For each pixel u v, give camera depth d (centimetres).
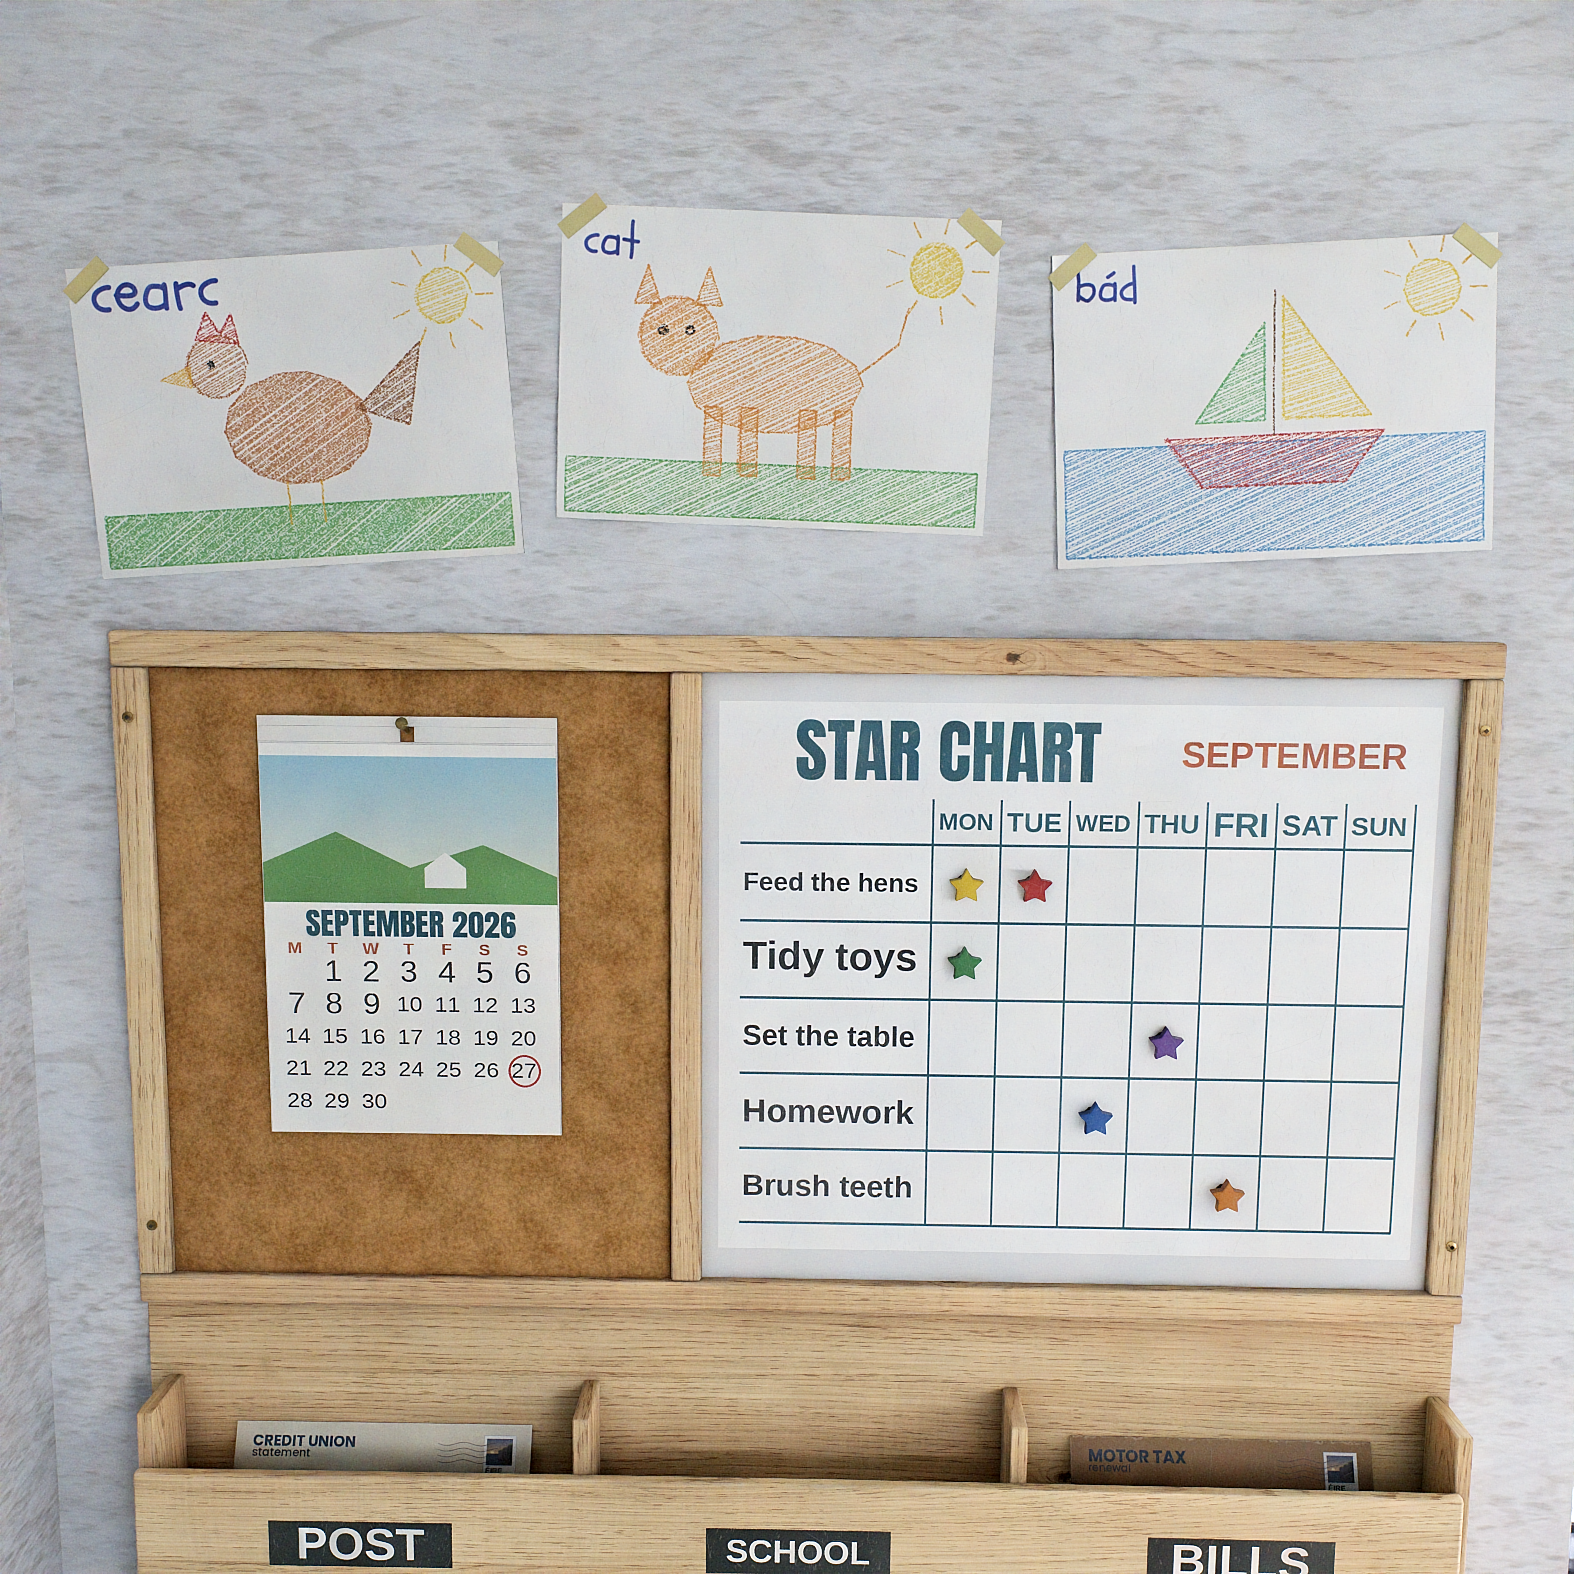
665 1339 114.4
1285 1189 111.6
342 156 104.9
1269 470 106.2
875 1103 111.4
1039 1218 112.2
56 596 109.3
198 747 108.6
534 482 107.6
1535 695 108.1
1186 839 108.4
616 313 105.6
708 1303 112.7
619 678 107.3
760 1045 111.0
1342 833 108.1
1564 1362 114.5
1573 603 107.2
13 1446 111.7
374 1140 112.1
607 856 109.0
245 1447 115.3
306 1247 113.3
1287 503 106.4
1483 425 105.5
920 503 106.9
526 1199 112.5
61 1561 119.0
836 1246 112.8
